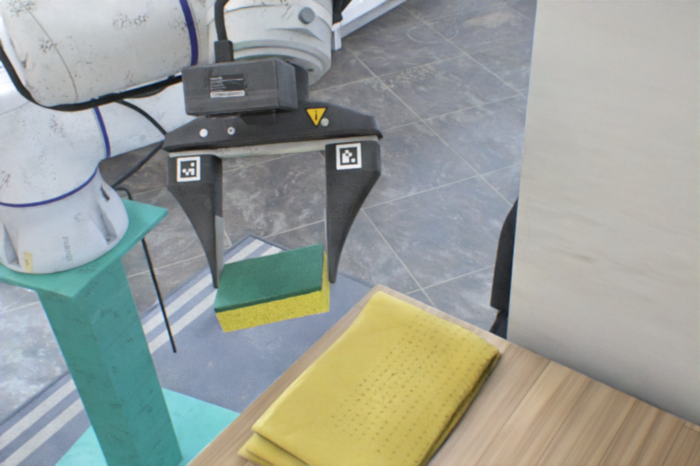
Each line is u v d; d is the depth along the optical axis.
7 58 0.629
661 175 0.577
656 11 0.518
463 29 3.367
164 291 2.065
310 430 0.641
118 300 1.297
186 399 1.732
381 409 0.655
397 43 3.295
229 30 0.552
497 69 3.028
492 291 0.905
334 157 0.555
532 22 3.374
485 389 0.694
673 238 0.599
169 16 0.642
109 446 1.484
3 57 0.627
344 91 2.962
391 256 2.125
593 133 0.593
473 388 0.688
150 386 1.438
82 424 1.713
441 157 2.528
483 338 0.745
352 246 2.172
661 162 0.572
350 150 0.553
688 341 0.642
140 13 0.631
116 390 1.346
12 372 1.862
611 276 0.654
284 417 0.653
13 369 1.870
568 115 0.598
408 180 2.429
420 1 3.669
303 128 0.556
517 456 0.635
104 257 1.163
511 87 2.897
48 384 1.816
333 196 0.553
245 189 2.446
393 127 2.711
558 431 0.653
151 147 2.700
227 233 2.260
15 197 1.080
